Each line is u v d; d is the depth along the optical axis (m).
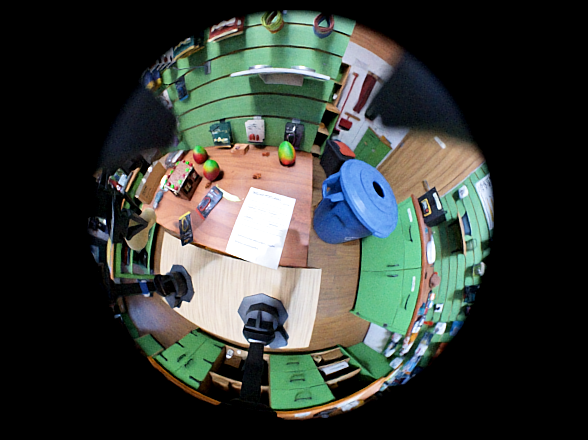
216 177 0.326
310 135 0.363
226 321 0.277
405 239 0.520
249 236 0.287
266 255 0.276
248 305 0.330
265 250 0.280
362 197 0.506
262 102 0.236
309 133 0.354
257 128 0.311
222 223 0.287
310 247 1.116
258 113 0.280
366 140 1.305
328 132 1.202
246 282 0.376
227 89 0.153
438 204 0.240
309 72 0.087
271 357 0.426
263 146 0.428
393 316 0.308
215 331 0.229
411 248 0.437
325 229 0.952
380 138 0.971
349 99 0.836
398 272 0.495
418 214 0.412
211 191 0.311
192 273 0.332
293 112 0.275
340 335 0.703
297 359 0.418
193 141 0.344
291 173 0.384
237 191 0.331
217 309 0.294
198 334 0.361
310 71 0.091
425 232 0.360
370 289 0.735
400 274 0.466
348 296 0.942
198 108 0.183
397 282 0.462
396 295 0.407
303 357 0.449
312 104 0.234
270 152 0.416
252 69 0.079
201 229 0.268
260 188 0.345
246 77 0.126
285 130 0.326
